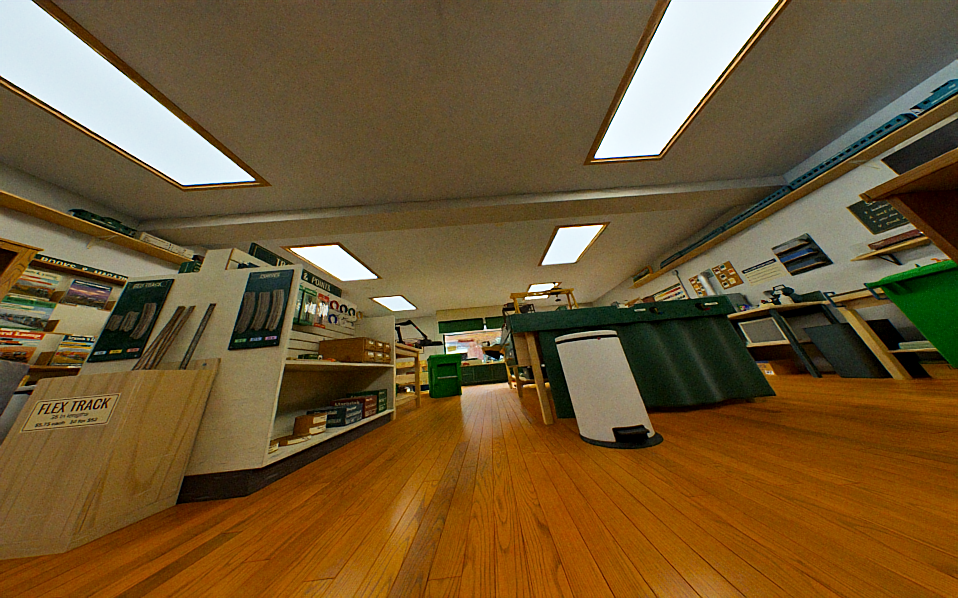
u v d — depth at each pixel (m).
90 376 0.777
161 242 2.424
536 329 1.588
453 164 2.114
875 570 0.363
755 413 1.243
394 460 1.052
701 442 0.926
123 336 1.054
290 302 1.129
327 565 0.478
